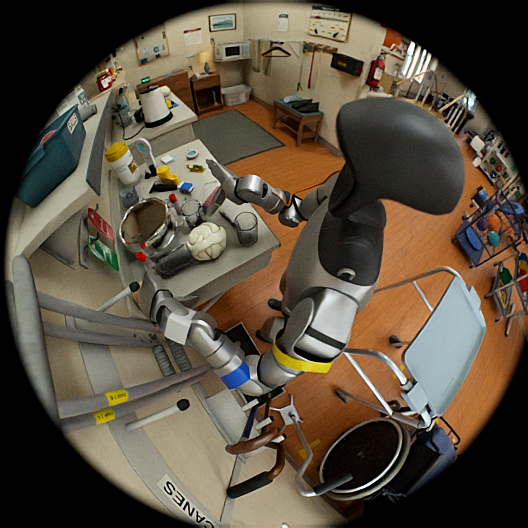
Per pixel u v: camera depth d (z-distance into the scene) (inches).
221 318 51.37
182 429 13.35
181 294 21.05
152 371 15.51
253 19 52.62
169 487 6.25
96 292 13.05
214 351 11.78
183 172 29.24
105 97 13.97
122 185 28.25
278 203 17.95
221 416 21.14
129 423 7.85
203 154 31.35
